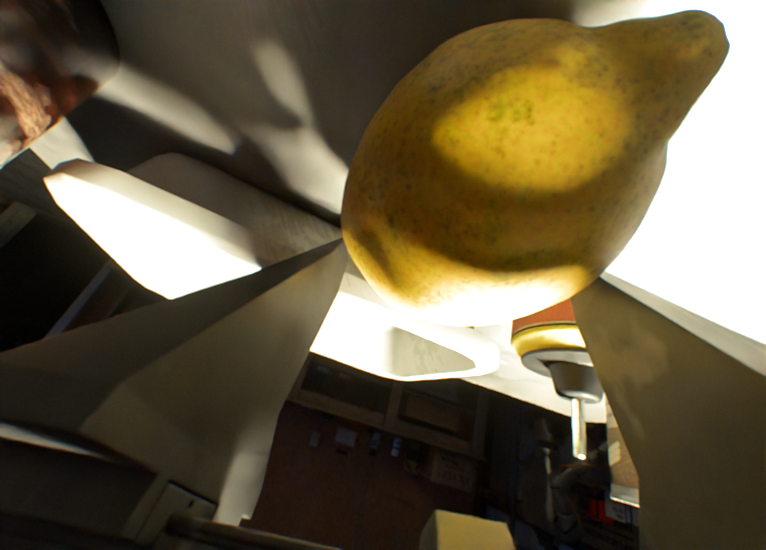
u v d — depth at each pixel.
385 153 0.063
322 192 0.160
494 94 0.051
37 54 0.091
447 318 0.084
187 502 0.052
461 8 0.079
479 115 0.051
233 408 0.061
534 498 1.367
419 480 2.762
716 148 0.092
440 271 0.065
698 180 0.101
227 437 0.061
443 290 0.069
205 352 0.050
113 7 0.103
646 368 0.068
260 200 0.163
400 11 0.083
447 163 0.055
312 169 0.146
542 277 0.061
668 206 0.113
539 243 0.055
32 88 0.093
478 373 0.206
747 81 0.076
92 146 0.179
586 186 0.051
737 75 0.076
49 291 3.908
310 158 0.140
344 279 0.148
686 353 0.059
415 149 0.058
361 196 0.071
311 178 0.152
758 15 0.066
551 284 0.064
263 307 0.063
